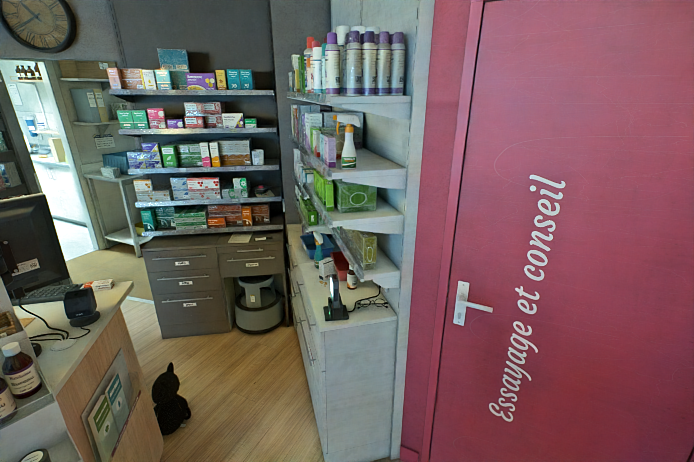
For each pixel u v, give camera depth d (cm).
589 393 135.3
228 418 215.4
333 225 136.8
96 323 133.0
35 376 99.7
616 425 134.9
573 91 107.6
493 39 112.2
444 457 178.1
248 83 234.6
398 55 123.5
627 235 113.5
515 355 143.5
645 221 110.3
